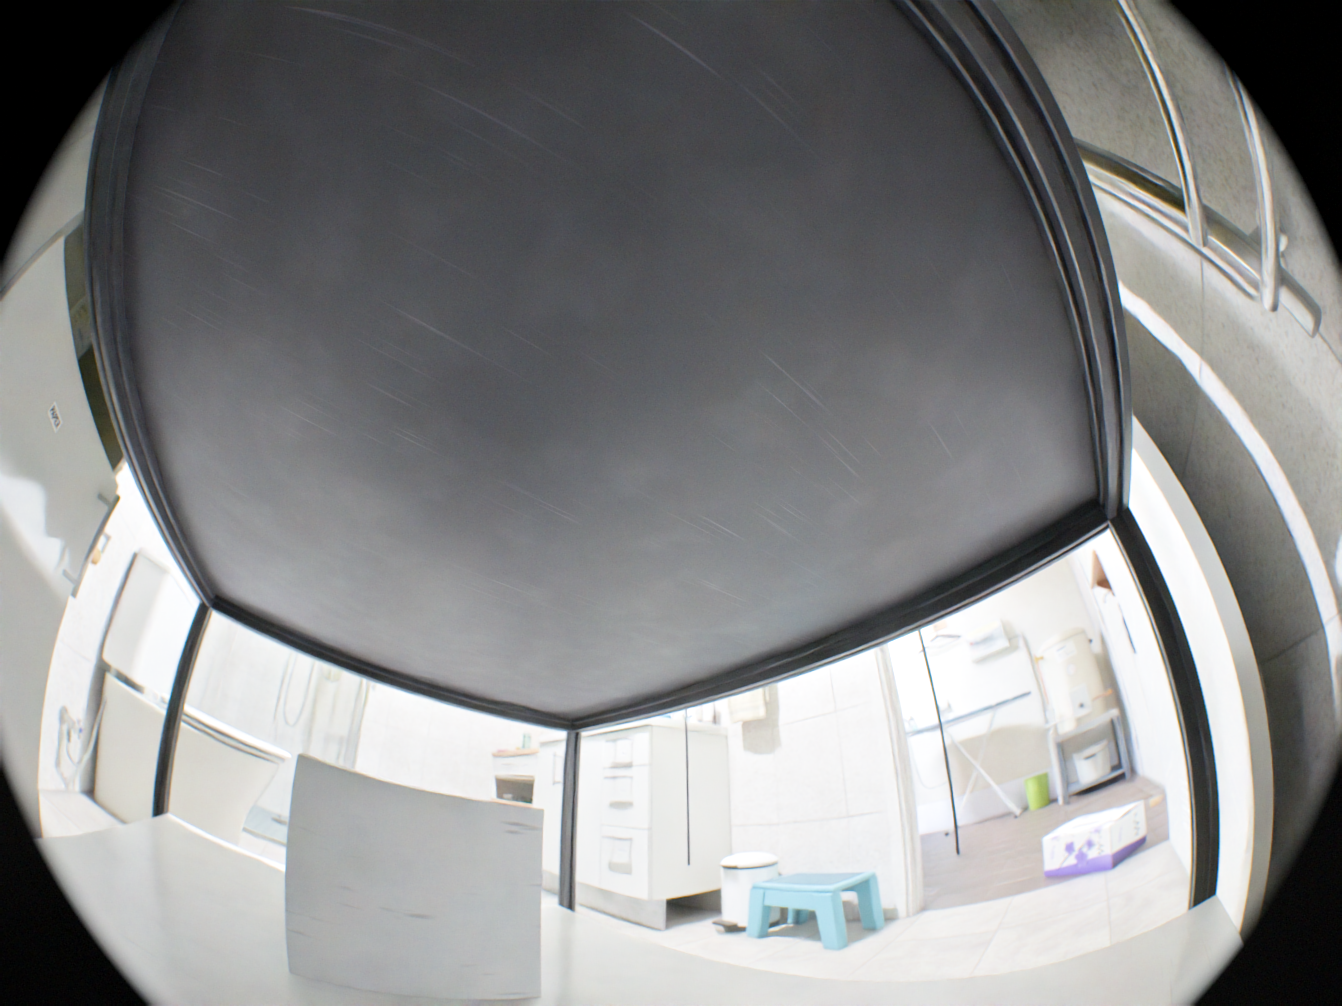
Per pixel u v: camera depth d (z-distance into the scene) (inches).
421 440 11.03
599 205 6.61
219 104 2.41
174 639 28.16
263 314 7.10
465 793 94.19
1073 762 74.16
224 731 24.85
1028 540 15.43
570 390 10.01
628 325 8.69
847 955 26.92
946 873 47.79
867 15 3.33
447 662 26.66
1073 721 70.19
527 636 22.01
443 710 102.55
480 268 7.41
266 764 28.48
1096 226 4.48
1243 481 8.85
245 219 5.03
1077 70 5.19
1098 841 22.08
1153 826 20.13
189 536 15.11
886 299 7.95
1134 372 18.88
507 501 13.22
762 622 20.53
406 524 14.15
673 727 63.52
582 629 21.04
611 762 63.26
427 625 21.54
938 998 7.09
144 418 8.39
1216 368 8.66
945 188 5.78
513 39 3.87
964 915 27.55
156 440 9.41
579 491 12.90
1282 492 5.16
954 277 7.29
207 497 12.51
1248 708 4.84
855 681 57.19
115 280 3.72
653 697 31.57
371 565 16.55
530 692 31.49
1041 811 65.76
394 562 16.28
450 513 13.67
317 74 3.19
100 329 3.98
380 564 16.45
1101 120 6.53
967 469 12.06
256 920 7.06
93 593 14.65
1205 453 12.65
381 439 10.89
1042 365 8.68
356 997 5.80
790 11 3.54
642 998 11.59
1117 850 19.29
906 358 9.10
